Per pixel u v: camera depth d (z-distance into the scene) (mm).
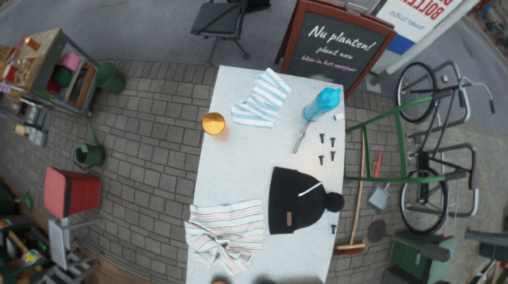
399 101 1633
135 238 1114
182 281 1020
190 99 1561
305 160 607
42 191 1058
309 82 706
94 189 1119
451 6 563
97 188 1163
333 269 1115
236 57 1724
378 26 721
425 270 628
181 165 1375
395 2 760
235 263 470
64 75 1006
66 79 1037
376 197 1342
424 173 1108
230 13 1356
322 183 583
